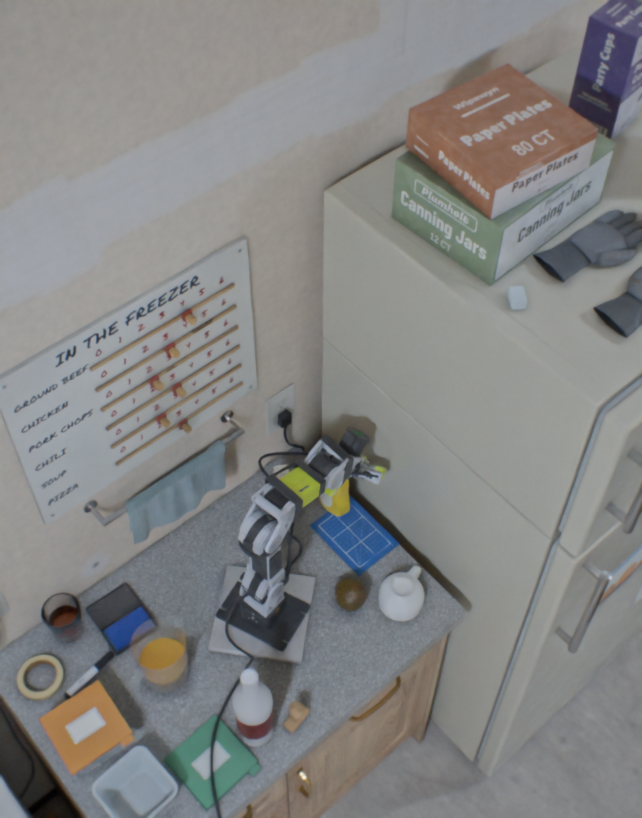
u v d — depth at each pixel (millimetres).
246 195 1950
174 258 1922
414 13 1955
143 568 2460
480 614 2481
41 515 2121
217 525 2534
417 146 1852
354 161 2115
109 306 1882
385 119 2098
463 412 2051
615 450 1734
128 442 2162
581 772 3089
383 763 3097
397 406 2255
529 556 2148
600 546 2088
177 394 2174
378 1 1867
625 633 3098
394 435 2338
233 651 2320
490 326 1825
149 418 2160
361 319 2175
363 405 2381
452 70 2151
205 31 1637
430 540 2481
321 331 2438
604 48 1995
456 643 2687
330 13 1802
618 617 2816
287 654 2317
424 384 2113
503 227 1763
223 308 2098
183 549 2492
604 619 2678
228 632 2348
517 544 2161
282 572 2236
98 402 2011
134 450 2193
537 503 2014
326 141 2013
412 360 2099
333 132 2011
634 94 2080
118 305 1897
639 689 3248
